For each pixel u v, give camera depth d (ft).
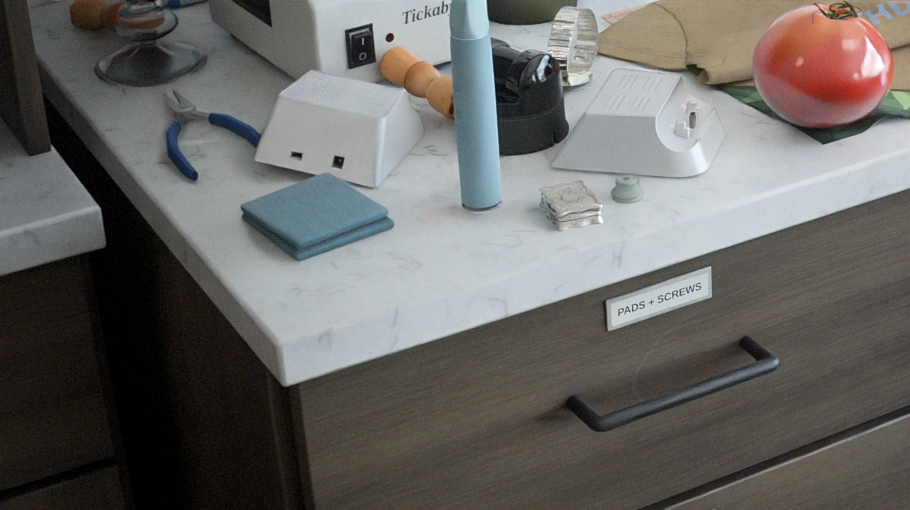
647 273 4.029
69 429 4.237
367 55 4.456
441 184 4.101
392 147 4.151
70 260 4.102
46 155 4.255
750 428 4.345
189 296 4.053
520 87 4.169
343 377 3.711
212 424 4.165
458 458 3.929
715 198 4.025
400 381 3.786
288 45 4.505
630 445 4.169
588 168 4.135
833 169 4.136
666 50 4.701
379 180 4.094
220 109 4.462
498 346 3.886
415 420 3.838
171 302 4.205
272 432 3.759
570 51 4.735
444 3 4.548
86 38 4.870
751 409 4.326
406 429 3.834
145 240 4.272
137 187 4.158
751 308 4.220
